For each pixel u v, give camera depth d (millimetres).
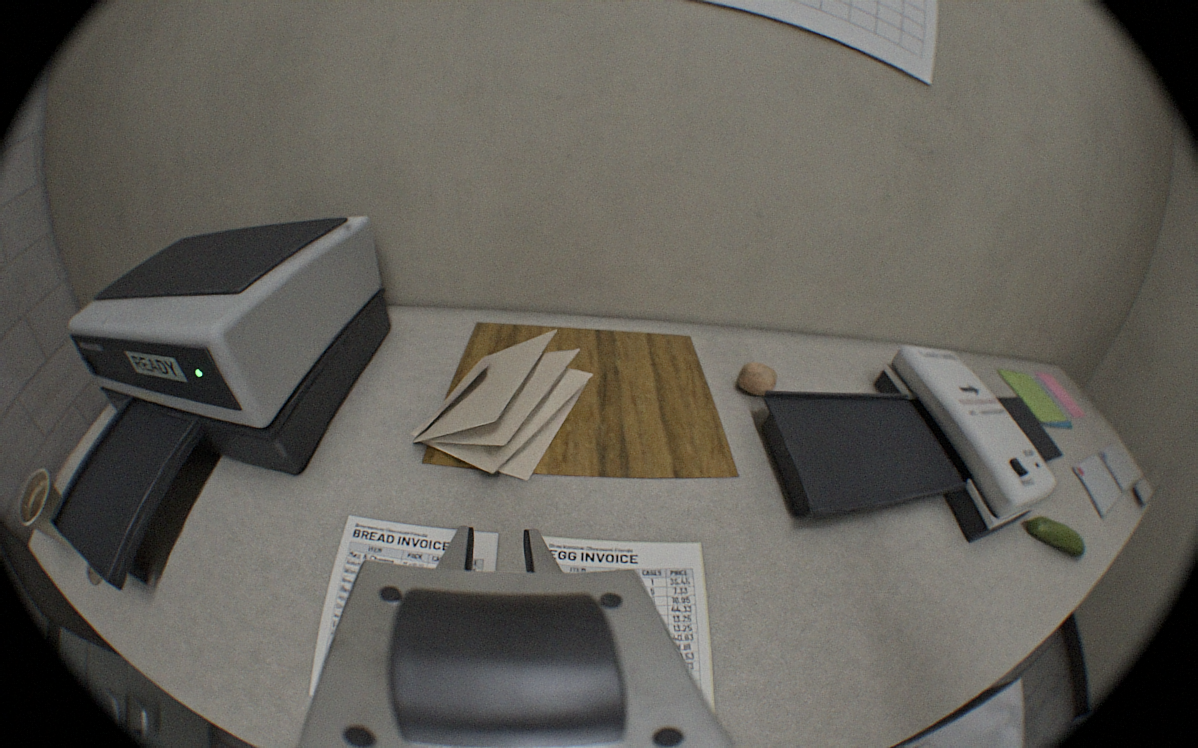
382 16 309
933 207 498
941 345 704
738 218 539
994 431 334
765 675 207
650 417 458
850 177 483
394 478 346
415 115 422
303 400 331
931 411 417
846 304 636
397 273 583
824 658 213
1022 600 199
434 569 97
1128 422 572
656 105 432
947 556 285
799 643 230
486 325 588
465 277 594
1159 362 411
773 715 172
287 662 159
